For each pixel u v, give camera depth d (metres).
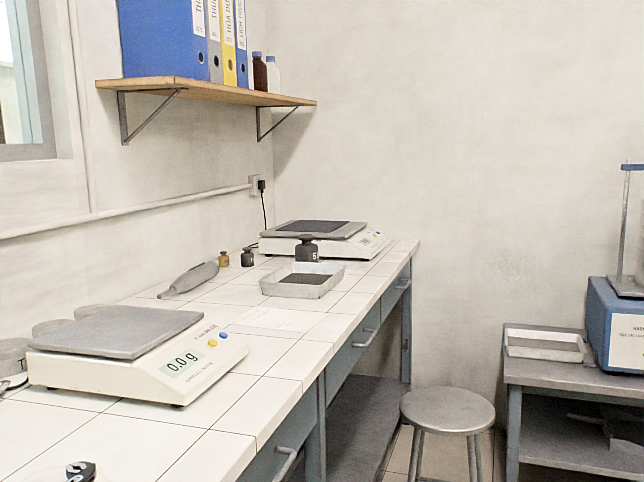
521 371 1.878
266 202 2.520
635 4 2.030
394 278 2.030
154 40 1.499
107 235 1.521
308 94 2.463
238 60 1.716
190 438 0.835
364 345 1.470
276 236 2.113
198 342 1.053
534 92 2.182
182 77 1.414
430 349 2.503
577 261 2.246
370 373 2.616
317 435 1.242
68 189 1.381
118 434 0.852
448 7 2.222
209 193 1.994
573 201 2.210
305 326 1.315
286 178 2.568
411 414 1.602
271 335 1.263
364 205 2.476
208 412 0.913
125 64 1.539
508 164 2.259
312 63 2.432
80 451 0.809
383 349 2.573
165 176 1.767
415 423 1.566
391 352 2.564
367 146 2.423
